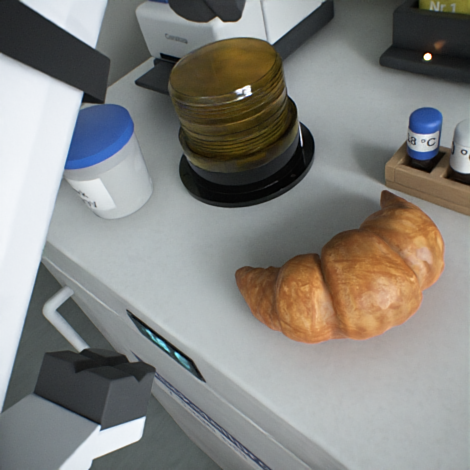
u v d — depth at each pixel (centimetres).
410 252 25.9
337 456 23.9
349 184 36.3
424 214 27.4
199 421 60.8
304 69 48.7
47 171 5.4
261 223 35.5
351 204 34.9
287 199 36.6
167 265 34.8
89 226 39.6
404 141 38.1
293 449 30.9
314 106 44.0
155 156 44.2
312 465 30.3
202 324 30.7
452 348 26.1
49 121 5.2
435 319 27.5
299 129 38.2
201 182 38.6
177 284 33.4
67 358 9.3
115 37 76.9
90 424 8.5
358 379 26.1
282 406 26.0
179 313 31.7
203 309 31.5
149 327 35.8
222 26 41.2
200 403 47.2
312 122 42.4
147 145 45.7
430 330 27.1
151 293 33.3
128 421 9.3
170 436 113.8
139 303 33.0
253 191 37.2
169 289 33.2
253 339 29.2
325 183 36.9
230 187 37.1
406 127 39.2
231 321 30.4
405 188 33.9
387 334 27.5
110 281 34.9
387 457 23.2
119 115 36.5
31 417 8.7
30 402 9.0
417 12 41.3
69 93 5.5
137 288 33.9
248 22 43.4
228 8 10.2
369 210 34.1
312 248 32.9
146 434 115.4
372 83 44.4
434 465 22.6
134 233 37.8
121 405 9.0
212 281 32.9
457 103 39.9
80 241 38.6
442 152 33.4
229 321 30.4
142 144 46.0
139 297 33.3
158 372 53.6
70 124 5.6
